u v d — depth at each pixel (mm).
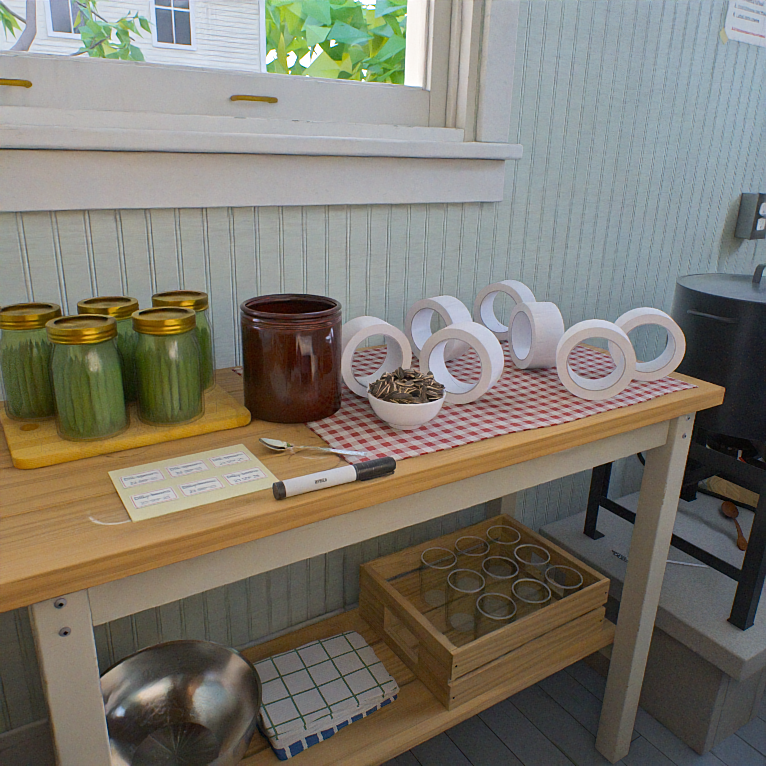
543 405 922
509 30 1154
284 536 697
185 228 977
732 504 1622
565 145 1325
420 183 1151
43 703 1077
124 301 842
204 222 989
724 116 1565
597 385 958
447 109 1201
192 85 968
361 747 963
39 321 758
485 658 1040
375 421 853
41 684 1065
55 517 616
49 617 572
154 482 681
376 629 1188
